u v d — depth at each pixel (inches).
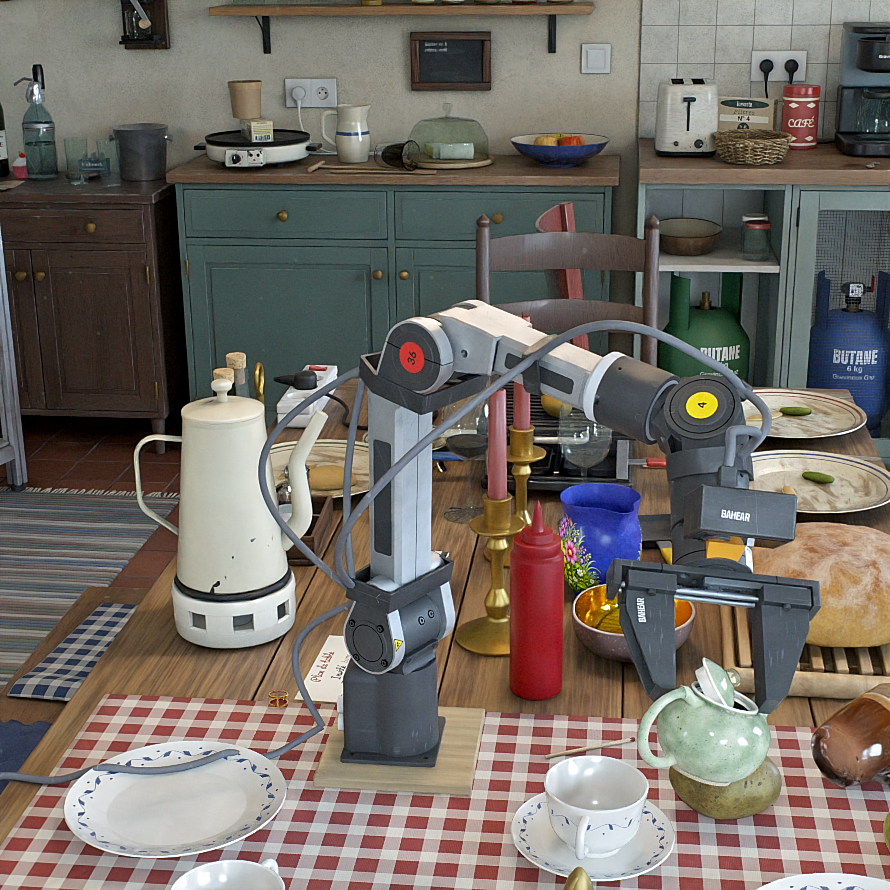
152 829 51.50
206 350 174.57
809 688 60.46
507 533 63.27
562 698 60.82
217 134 176.31
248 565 64.37
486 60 175.29
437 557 55.39
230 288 171.85
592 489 70.91
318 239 168.75
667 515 78.41
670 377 45.35
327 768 55.02
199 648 65.42
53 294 174.72
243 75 180.00
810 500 80.66
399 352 49.28
